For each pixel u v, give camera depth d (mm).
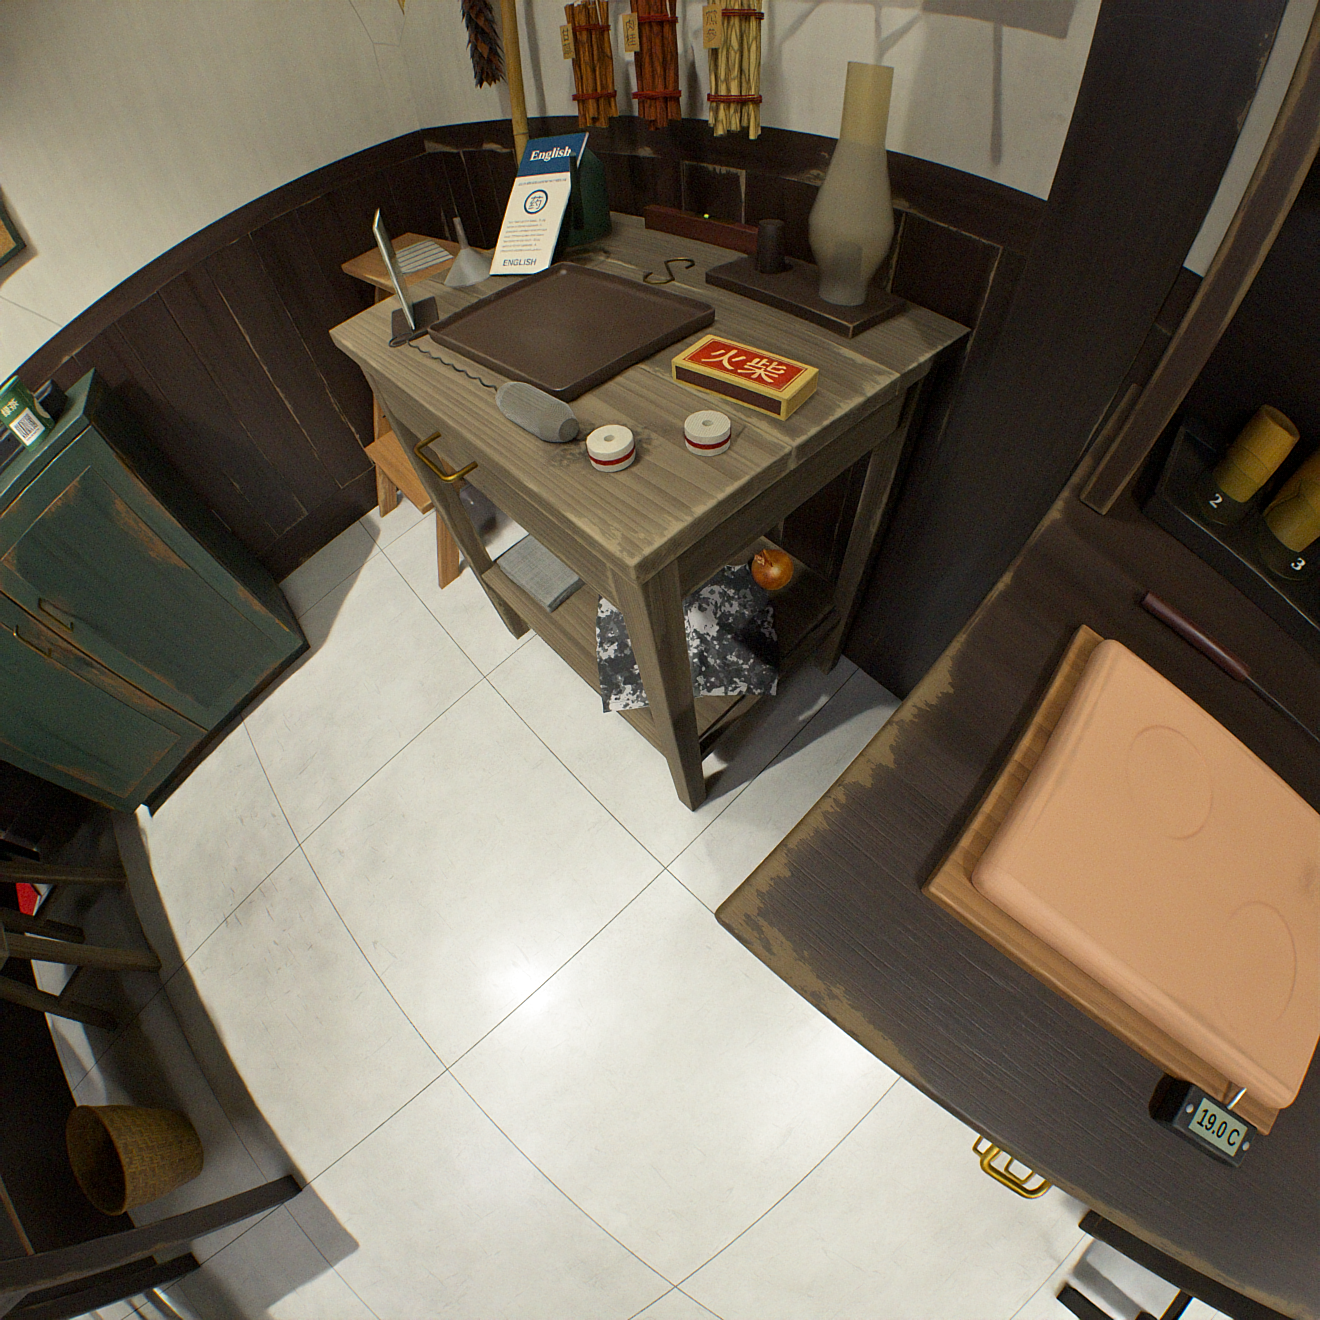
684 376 430
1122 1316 454
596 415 420
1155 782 198
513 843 1025
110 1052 677
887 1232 649
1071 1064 168
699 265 576
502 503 540
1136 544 303
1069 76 249
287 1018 813
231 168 592
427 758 1109
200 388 863
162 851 960
